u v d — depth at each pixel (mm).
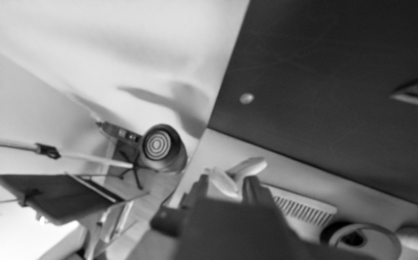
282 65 85
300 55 76
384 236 162
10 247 792
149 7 107
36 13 176
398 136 96
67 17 158
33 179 539
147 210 1238
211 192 239
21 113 571
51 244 1091
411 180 132
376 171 143
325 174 190
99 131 1010
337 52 68
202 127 292
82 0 128
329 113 103
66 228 1170
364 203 181
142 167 1089
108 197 667
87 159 598
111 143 1189
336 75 78
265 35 75
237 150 219
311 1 57
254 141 202
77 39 190
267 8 65
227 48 110
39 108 619
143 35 135
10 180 471
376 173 146
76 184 672
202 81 159
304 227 204
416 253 171
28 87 554
